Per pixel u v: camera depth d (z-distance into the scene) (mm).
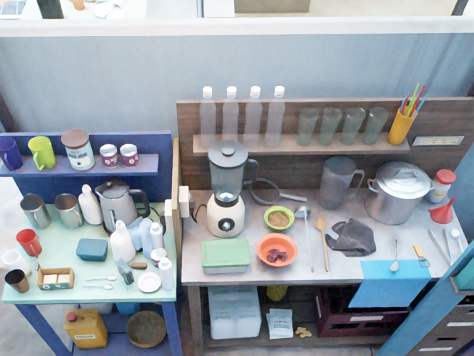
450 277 1587
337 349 2421
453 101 1512
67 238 1790
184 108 1511
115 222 1709
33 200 1789
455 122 1588
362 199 1840
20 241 1704
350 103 1509
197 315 1902
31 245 1662
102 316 2387
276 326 2248
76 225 1805
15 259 1669
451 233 1733
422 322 1924
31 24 1407
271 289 2317
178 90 1545
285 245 1670
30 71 1471
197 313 1885
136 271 1705
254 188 1820
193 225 1762
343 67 1484
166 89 1540
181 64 1461
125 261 1703
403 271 1645
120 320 2374
